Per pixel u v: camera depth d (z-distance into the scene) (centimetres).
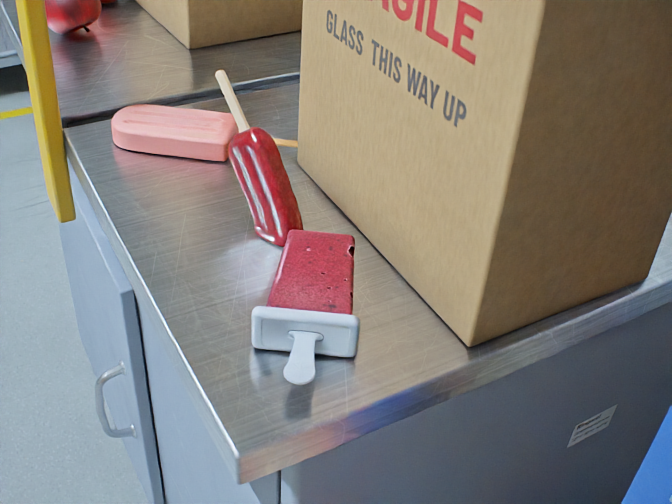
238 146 58.0
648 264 57.4
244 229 61.2
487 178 45.0
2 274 177.9
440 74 46.6
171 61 87.6
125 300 85.4
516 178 43.8
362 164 58.6
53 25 89.6
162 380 85.5
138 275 55.9
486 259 47.0
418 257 54.4
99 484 132.4
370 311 54.0
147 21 97.9
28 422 142.5
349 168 60.7
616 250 53.8
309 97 64.2
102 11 100.5
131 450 114.3
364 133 57.1
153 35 94.0
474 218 47.1
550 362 60.1
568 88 41.7
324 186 65.8
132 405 99.2
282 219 58.3
